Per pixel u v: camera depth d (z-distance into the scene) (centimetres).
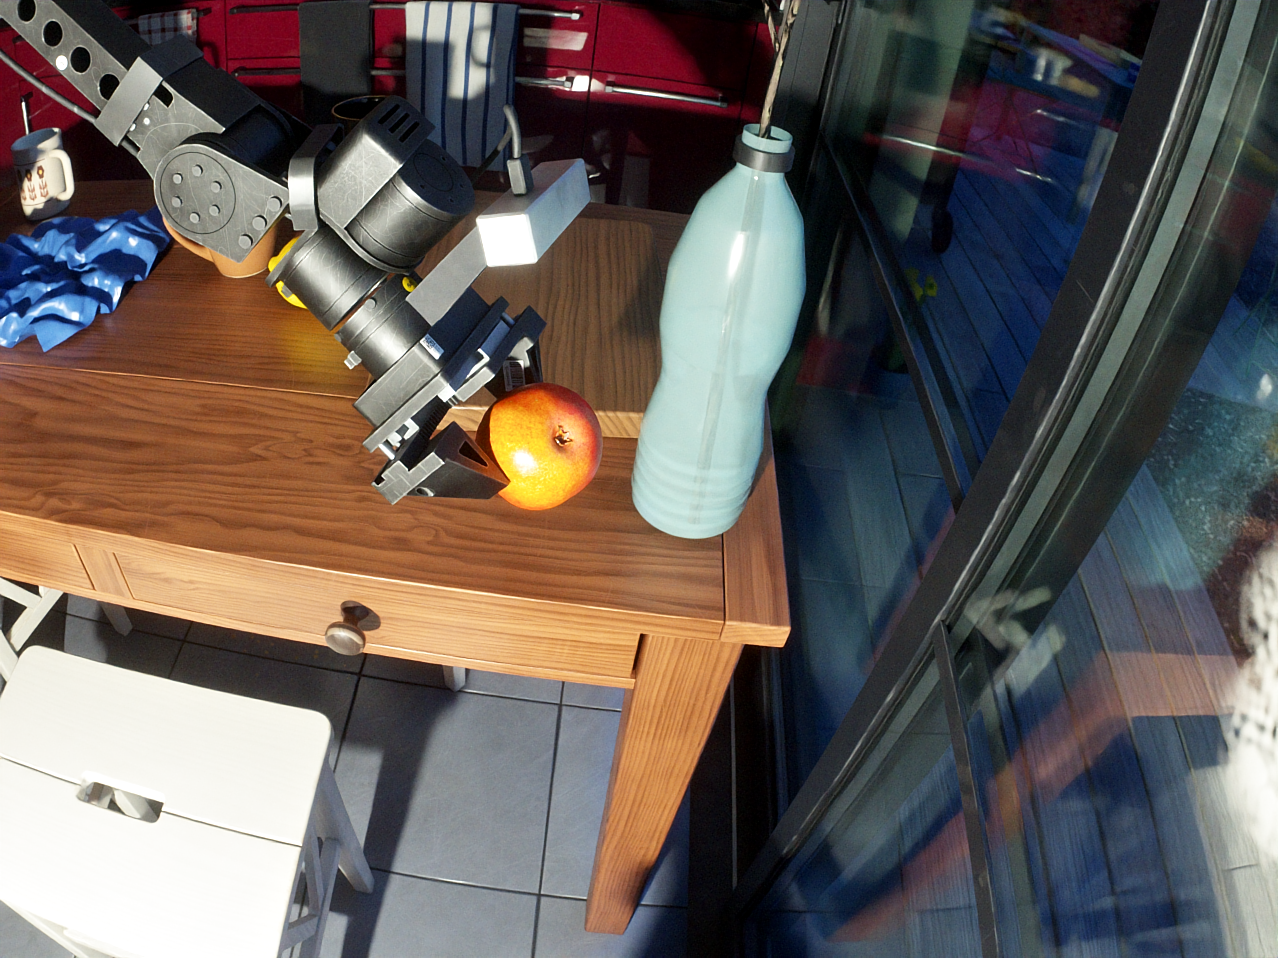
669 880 115.6
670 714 66.1
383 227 39.5
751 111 156.9
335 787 86.7
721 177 167.3
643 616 54.6
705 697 64.2
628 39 147.8
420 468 42.3
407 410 42.5
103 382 64.1
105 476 56.3
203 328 71.1
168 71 35.3
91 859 62.3
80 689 75.2
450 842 115.5
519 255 36.8
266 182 37.5
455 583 54.2
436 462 42.0
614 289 78.0
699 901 113.2
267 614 61.3
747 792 127.3
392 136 37.4
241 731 76.2
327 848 90.4
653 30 146.3
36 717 71.4
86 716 73.2
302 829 70.1
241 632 136.2
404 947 102.4
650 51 149.4
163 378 65.5
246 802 70.8
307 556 54.0
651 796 76.3
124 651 128.5
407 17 140.8
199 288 75.9
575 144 163.7
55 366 64.9
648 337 72.8
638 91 151.5
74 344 67.5
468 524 58.0
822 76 133.0
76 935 72.8
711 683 62.9
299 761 75.1
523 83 154.8
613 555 57.7
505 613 55.2
